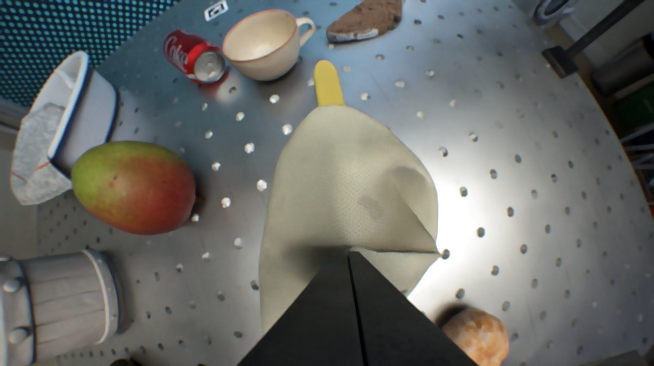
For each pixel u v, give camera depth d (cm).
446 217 19.4
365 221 12.4
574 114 19.0
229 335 19.4
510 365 14.7
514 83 21.1
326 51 24.8
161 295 21.2
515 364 14.6
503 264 17.5
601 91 96.6
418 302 18.1
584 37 14.8
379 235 12.7
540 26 105.8
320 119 17.1
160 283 21.5
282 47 18.4
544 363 13.8
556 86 20.2
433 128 21.3
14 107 25.2
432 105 21.8
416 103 22.0
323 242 14.0
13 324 7.8
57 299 12.8
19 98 25.5
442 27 24.0
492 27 23.2
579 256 15.8
